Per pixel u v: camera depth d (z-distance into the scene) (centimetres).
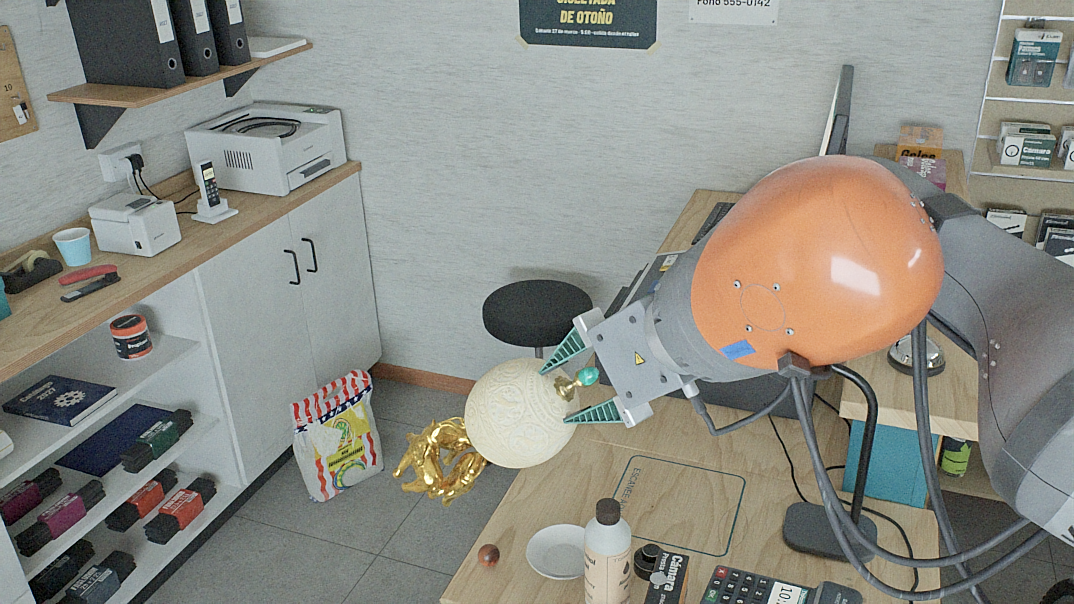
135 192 262.7
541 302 261.0
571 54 256.2
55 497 225.1
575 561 123.0
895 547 124.6
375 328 326.5
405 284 317.2
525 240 290.1
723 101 245.9
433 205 297.5
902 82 226.7
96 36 231.7
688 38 241.8
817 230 47.7
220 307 244.0
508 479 283.2
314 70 291.4
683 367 61.5
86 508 218.8
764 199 51.7
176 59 232.3
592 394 162.2
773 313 51.3
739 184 254.7
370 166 300.1
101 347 242.5
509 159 279.0
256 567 251.3
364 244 311.0
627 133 260.5
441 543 257.7
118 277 218.0
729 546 125.8
